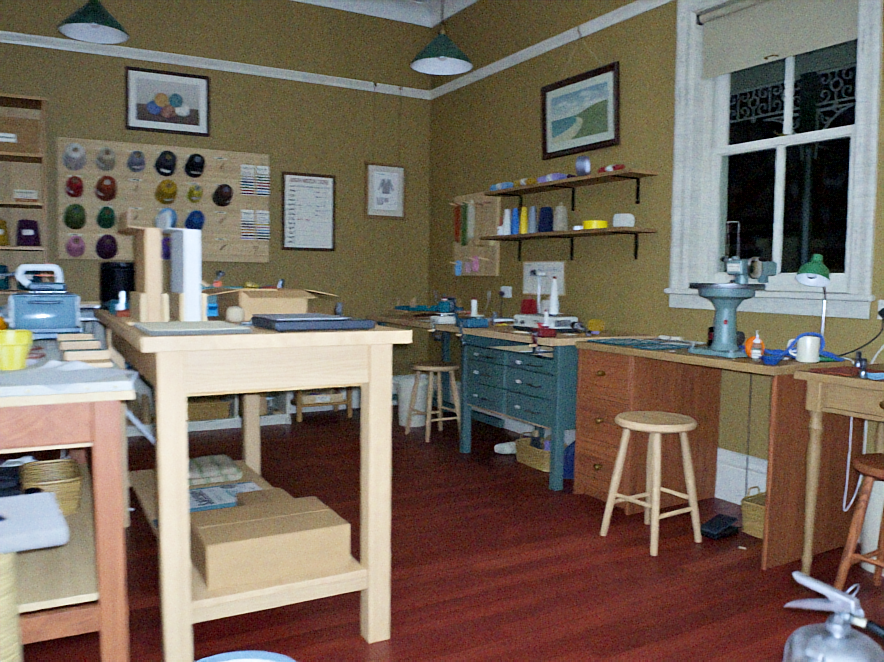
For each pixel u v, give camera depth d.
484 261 5.320
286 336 1.870
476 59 5.396
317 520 2.127
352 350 2.018
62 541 1.301
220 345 1.789
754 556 2.799
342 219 5.719
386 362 2.058
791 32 3.213
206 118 5.143
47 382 1.640
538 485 3.754
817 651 1.282
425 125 6.009
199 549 1.999
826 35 3.068
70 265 4.804
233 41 5.208
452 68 4.174
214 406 4.974
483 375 4.156
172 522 1.802
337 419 5.399
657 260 3.901
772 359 2.653
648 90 3.918
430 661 2.007
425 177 6.045
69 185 4.604
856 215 2.926
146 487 2.840
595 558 2.774
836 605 1.309
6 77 4.534
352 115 5.694
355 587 2.075
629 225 3.883
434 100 5.962
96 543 1.701
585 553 2.825
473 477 3.889
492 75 5.218
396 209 5.924
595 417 3.463
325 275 5.686
